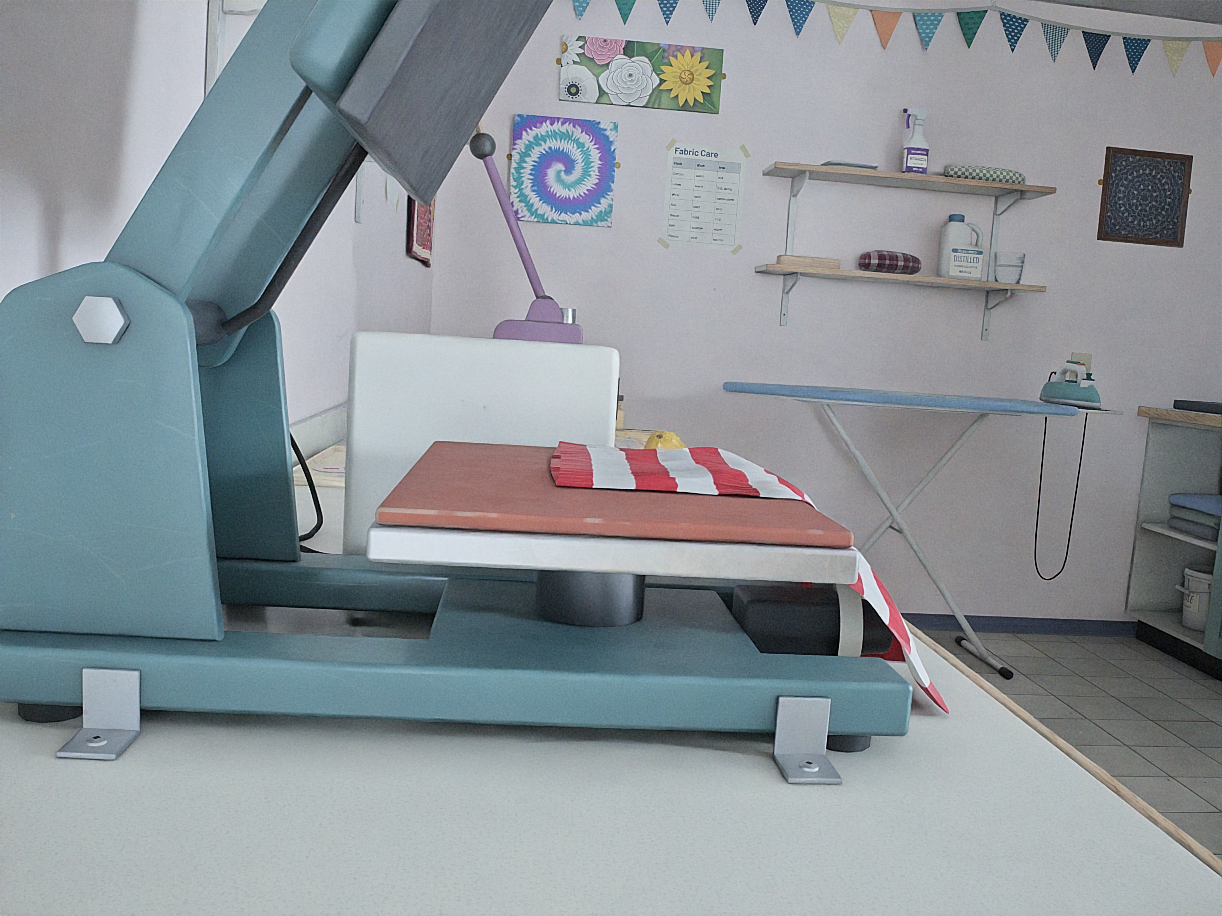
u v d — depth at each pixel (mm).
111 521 518
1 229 641
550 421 802
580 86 3510
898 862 430
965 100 3642
